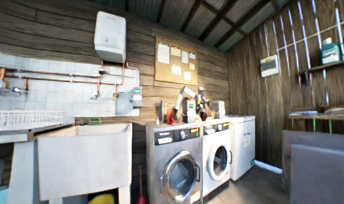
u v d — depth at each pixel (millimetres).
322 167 520
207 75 2054
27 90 784
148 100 1431
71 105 986
